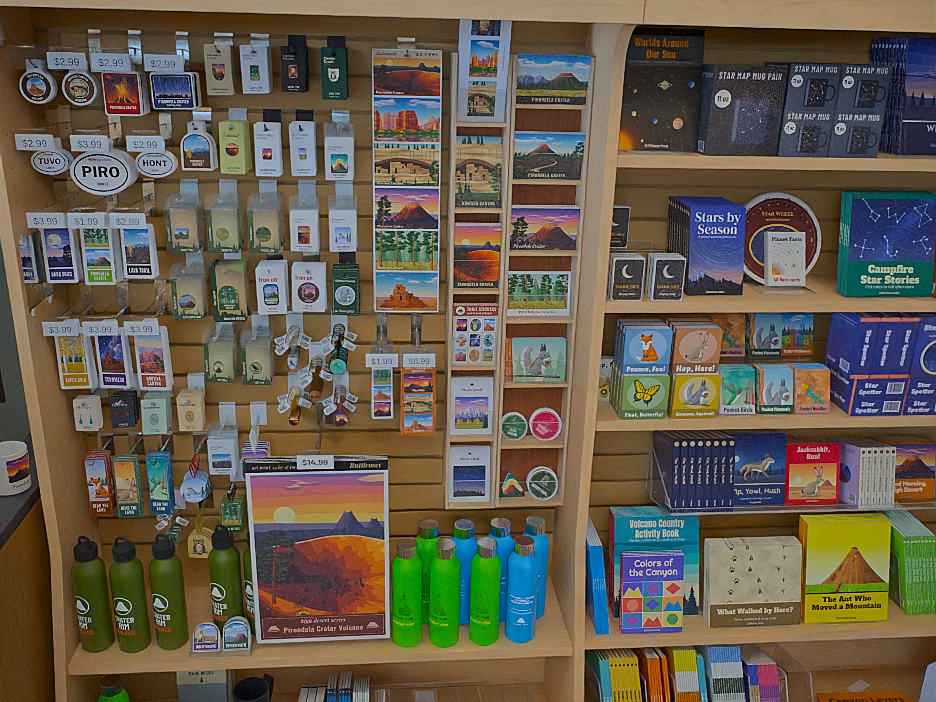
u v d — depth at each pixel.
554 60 1.809
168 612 1.987
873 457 2.127
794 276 1.978
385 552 1.968
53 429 1.893
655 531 2.152
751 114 1.750
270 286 1.905
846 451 2.188
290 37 1.846
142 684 2.357
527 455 2.180
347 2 1.473
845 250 1.921
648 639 2.085
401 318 2.070
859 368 1.970
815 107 1.754
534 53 1.894
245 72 1.753
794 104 1.748
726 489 2.102
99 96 1.845
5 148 1.662
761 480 2.162
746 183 2.034
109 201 1.917
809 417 1.995
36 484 1.952
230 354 1.964
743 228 1.900
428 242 1.955
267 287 1.904
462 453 2.142
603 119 1.757
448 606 2.014
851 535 2.142
